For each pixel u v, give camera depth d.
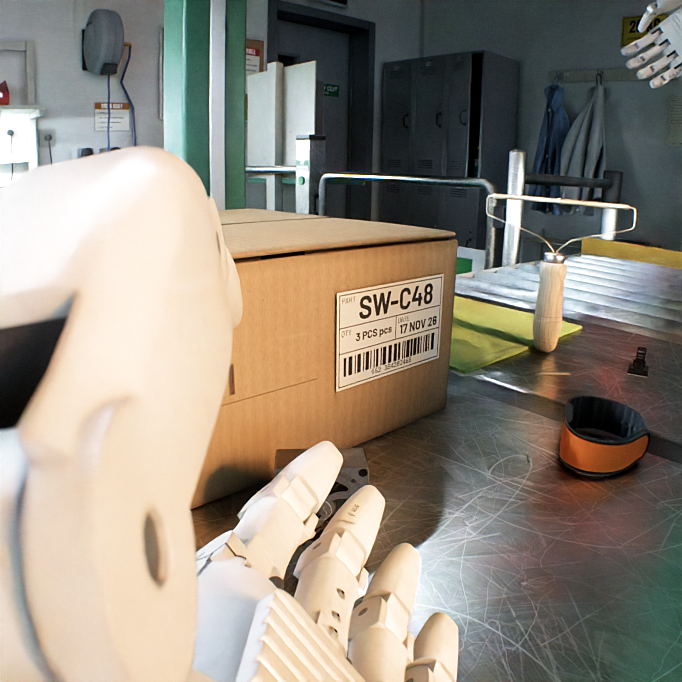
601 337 0.643
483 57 3.508
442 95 3.814
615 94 3.342
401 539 0.284
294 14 3.559
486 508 0.311
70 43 2.654
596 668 0.197
